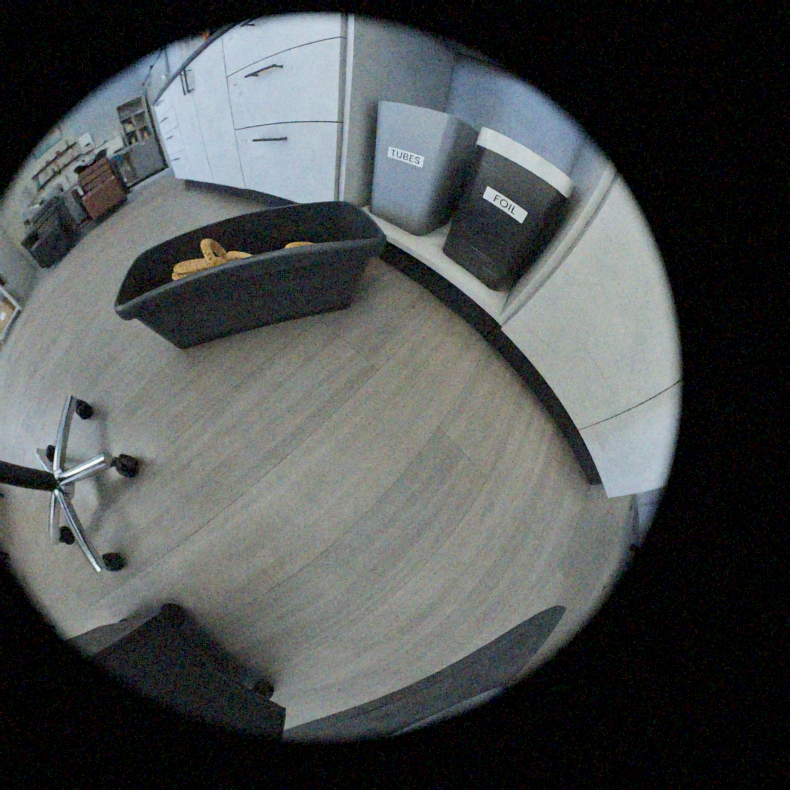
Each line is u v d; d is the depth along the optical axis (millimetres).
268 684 132
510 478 340
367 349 468
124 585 216
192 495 341
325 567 294
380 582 276
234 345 473
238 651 185
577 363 232
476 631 172
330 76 149
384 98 214
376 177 410
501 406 412
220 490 349
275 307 436
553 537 245
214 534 312
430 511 330
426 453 377
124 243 790
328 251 313
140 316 314
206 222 752
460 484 348
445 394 426
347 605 256
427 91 194
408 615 234
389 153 324
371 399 423
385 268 585
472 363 458
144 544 281
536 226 208
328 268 367
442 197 374
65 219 773
